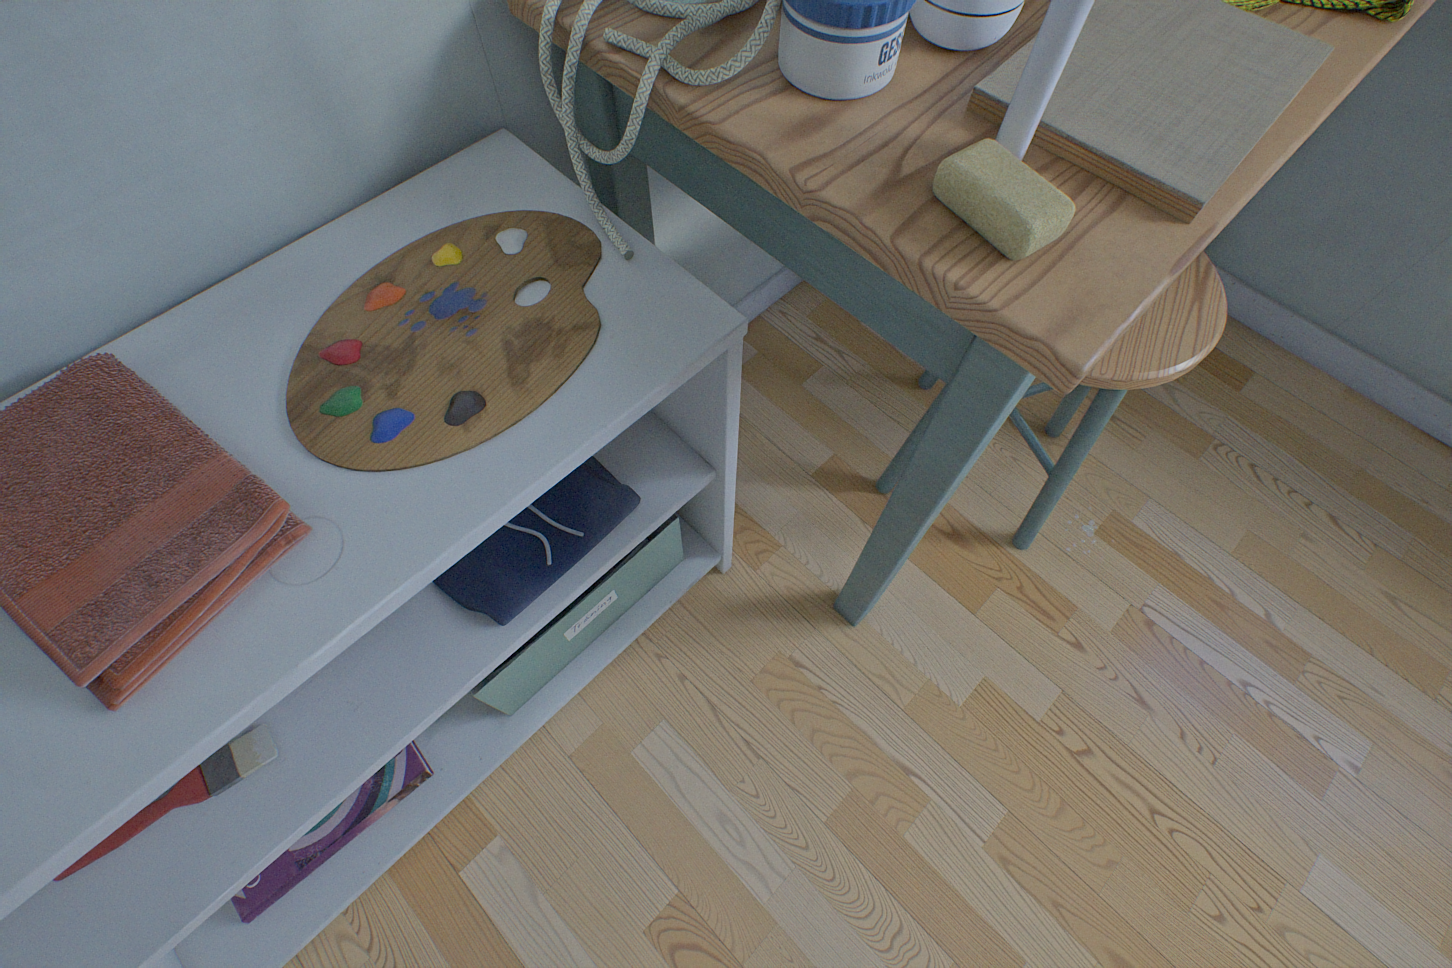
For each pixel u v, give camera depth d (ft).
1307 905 3.000
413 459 1.632
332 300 1.871
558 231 1.988
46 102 1.452
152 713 1.370
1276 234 4.092
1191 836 3.118
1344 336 4.176
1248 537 3.813
